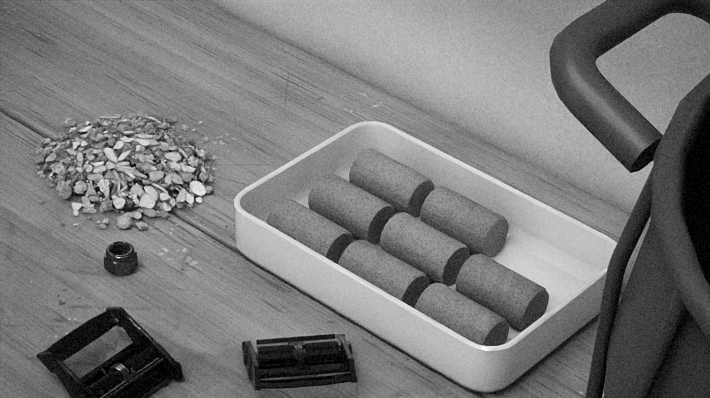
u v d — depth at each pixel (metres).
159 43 1.044
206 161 0.946
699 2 0.628
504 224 0.874
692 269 0.490
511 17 0.926
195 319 0.839
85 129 0.961
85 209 0.903
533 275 0.869
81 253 0.878
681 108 0.557
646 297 0.530
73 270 0.867
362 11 1.002
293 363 0.809
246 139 0.965
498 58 0.945
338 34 1.024
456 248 0.848
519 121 0.955
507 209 0.890
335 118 0.984
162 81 1.010
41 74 1.012
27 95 0.994
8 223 0.896
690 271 0.489
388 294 0.812
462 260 0.857
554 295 0.856
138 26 1.059
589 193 0.934
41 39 1.043
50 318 0.837
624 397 0.539
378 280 0.833
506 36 0.934
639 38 0.873
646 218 0.556
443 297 0.817
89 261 0.873
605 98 0.573
